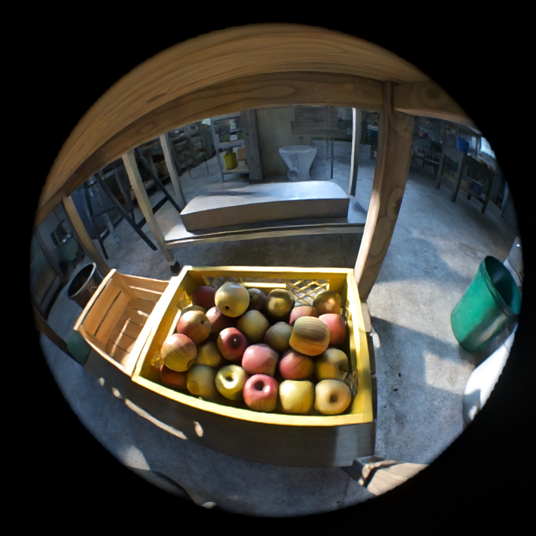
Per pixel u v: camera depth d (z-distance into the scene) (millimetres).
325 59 134
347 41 65
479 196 1339
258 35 67
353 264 912
